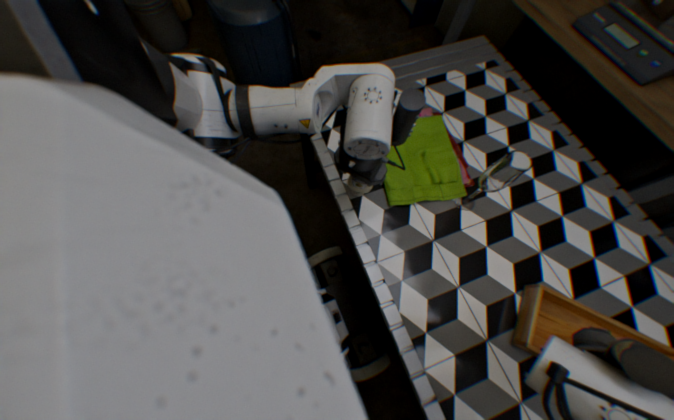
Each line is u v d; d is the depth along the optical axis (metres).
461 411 0.521
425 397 0.530
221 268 0.053
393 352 1.226
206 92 0.338
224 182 0.067
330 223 1.477
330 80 0.342
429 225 0.678
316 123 0.363
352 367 1.087
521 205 0.705
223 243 0.057
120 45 0.126
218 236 0.057
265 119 0.357
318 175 1.600
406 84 0.878
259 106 0.349
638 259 0.651
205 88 0.336
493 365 0.554
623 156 1.276
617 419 0.216
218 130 0.359
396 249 0.651
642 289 0.622
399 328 0.581
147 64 0.151
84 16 0.104
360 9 2.268
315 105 0.350
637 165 1.238
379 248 0.652
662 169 1.161
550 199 0.714
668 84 0.735
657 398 0.218
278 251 0.069
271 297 0.059
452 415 0.519
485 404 0.527
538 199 0.713
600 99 1.288
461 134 0.798
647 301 0.611
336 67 0.342
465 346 0.568
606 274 0.635
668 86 0.732
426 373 0.546
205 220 0.057
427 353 0.561
